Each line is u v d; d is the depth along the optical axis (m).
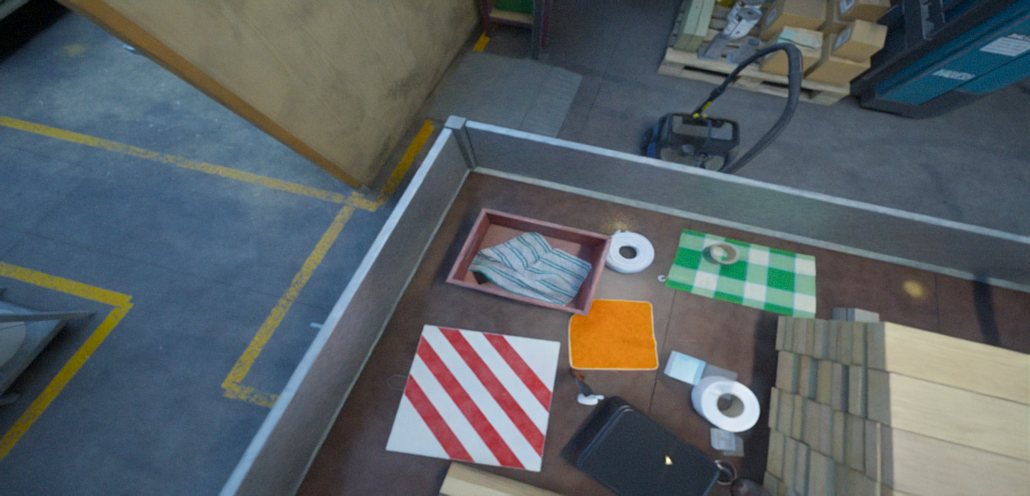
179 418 1.406
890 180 1.941
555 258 1.017
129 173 1.849
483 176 1.160
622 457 0.766
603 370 0.929
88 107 2.015
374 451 0.844
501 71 2.149
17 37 2.223
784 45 1.121
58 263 1.647
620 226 1.098
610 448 0.772
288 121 1.187
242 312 1.577
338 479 0.820
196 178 1.846
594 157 0.894
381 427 0.865
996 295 1.037
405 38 1.643
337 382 0.806
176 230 1.727
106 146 1.912
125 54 2.186
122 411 1.411
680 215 1.115
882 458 0.584
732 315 0.995
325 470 0.827
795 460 0.728
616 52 2.292
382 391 0.897
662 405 0.899
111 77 2.109
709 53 2.066
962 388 0.614
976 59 1.641
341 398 0.868
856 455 0.626
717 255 1.066
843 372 0.710
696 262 1.054
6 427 1.381
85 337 1.520
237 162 1.891
